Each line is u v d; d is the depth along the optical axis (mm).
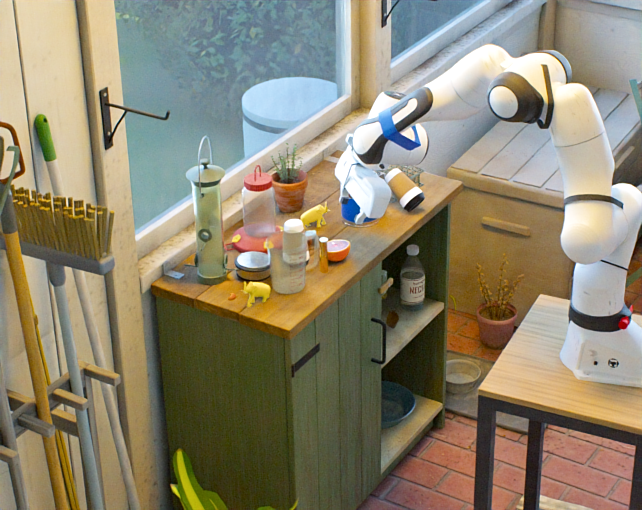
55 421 3136
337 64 4232
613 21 5202
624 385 3177
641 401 3125
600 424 3081
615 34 5219
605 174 3024
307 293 3475
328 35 4147
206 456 3712
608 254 3045
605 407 3108
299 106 4109
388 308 4120
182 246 3621
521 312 4792
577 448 4262
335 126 4211
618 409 3101
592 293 3132
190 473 3356
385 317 4079
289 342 3380
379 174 3800
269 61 3918
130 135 3478
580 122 2991
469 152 4765
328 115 4180
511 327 4681
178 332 3567
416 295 4072
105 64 3185
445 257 4068
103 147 3252
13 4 2937
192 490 3358
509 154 4747
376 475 3980
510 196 4602
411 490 4112
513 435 4321
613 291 3129
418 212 3815
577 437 4308
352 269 3568
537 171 4637
